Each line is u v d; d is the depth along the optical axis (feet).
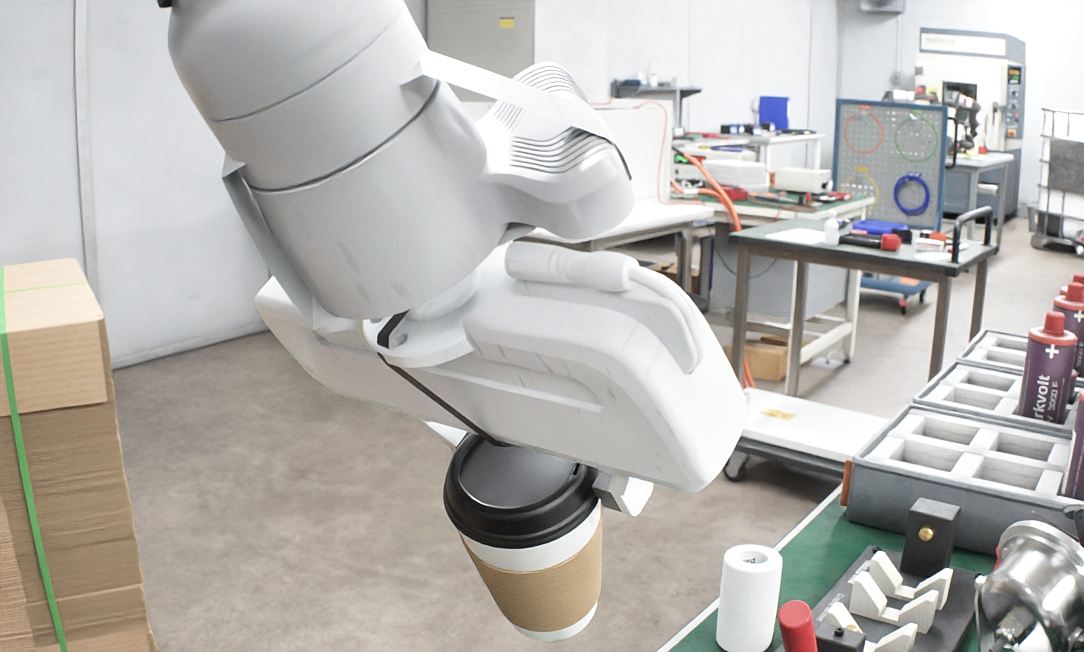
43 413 5.018
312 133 0.851
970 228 20.387
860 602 2.384
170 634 6.769
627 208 0.934
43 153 11.697
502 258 1.117
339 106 0.844
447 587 7.662
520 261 0.959
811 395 12.373
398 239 0.928
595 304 0.946
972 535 2.763
